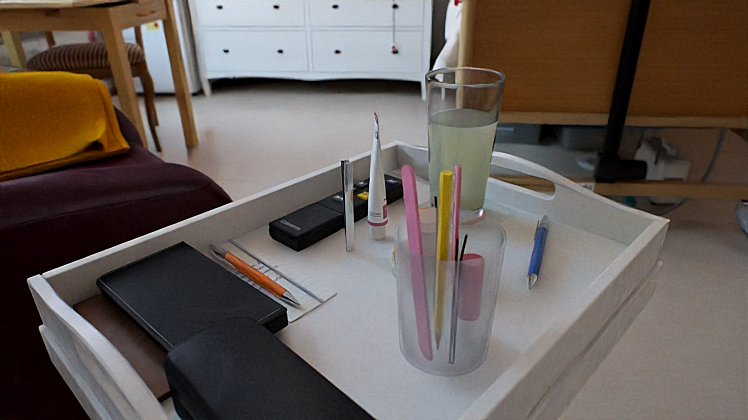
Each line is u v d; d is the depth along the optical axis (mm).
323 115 3053
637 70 1543
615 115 1566
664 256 1605
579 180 1697
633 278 445
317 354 379
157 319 384
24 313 706
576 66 1561
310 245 518
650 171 1931
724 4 1435
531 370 316
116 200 714
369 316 417
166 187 757
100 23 1904
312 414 269
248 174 2259
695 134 2632
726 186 1636
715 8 1443
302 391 283
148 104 2422
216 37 3334
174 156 2476
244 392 284
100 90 1238
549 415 365
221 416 270
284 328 405
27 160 1074
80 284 434
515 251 502
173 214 782
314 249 512
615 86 1545
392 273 463
